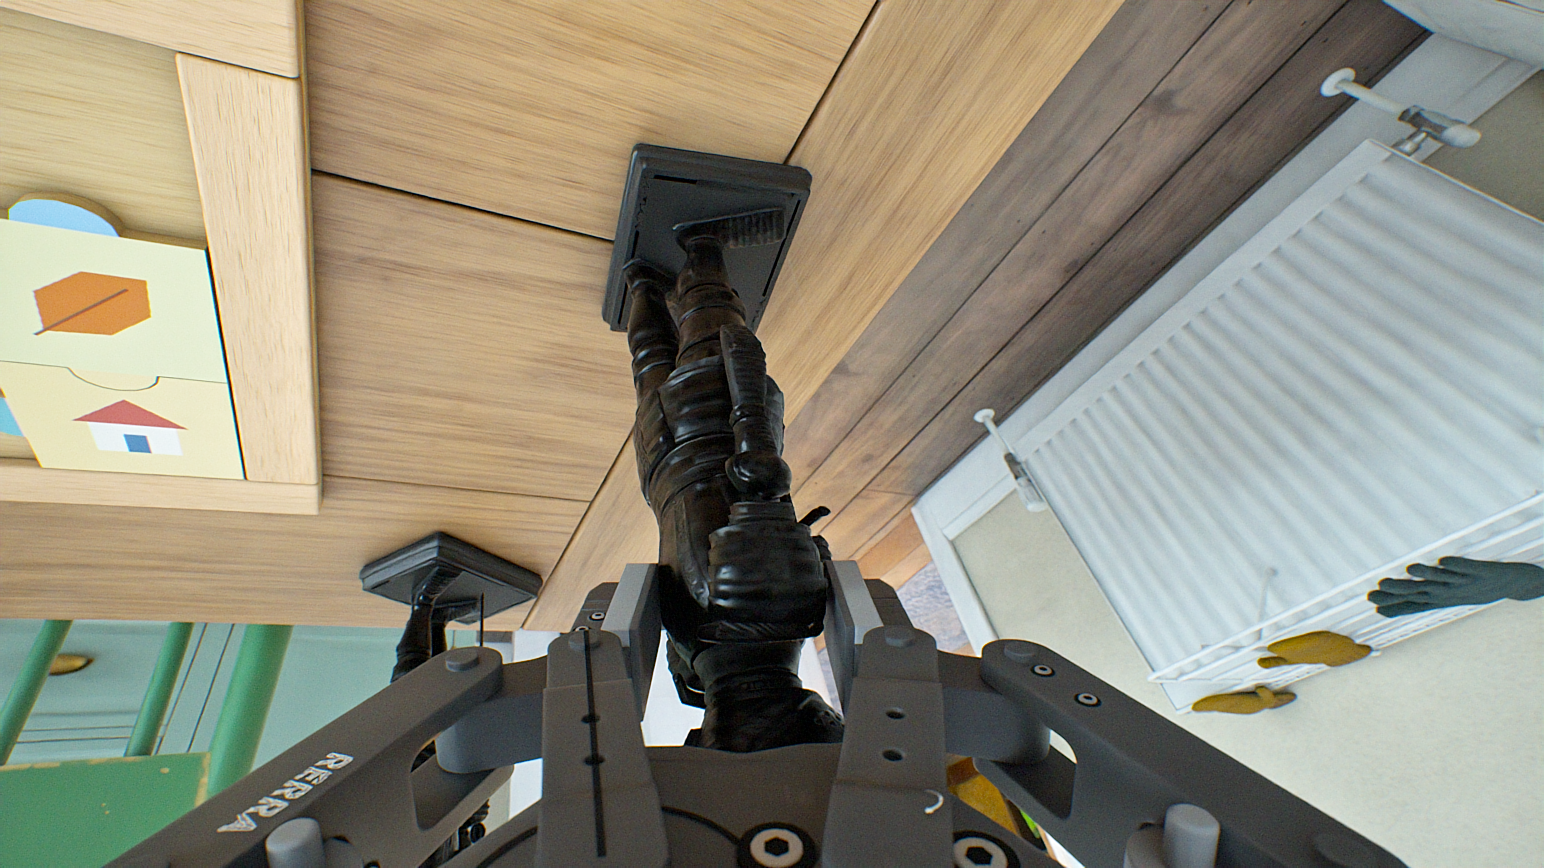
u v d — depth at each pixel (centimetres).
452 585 42.2
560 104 23.2
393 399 32.1
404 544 41.1
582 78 22.6
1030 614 150.6
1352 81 108.9
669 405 18.4
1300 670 92.7
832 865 6.8
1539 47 83.2
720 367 18.5
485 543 42.3
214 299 25.6
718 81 23.4
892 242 29.6
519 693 11.9
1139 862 8.5
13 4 18.1
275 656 52.5
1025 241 123.7
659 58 22.5
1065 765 11.9
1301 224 105.2
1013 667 11.7
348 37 20.7
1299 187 116.8
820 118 24.9
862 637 13.5
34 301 24.5
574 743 9.1
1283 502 100.4
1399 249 94.1
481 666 11.9
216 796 8.9
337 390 31.2
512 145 24.0
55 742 125.4
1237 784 8.9
